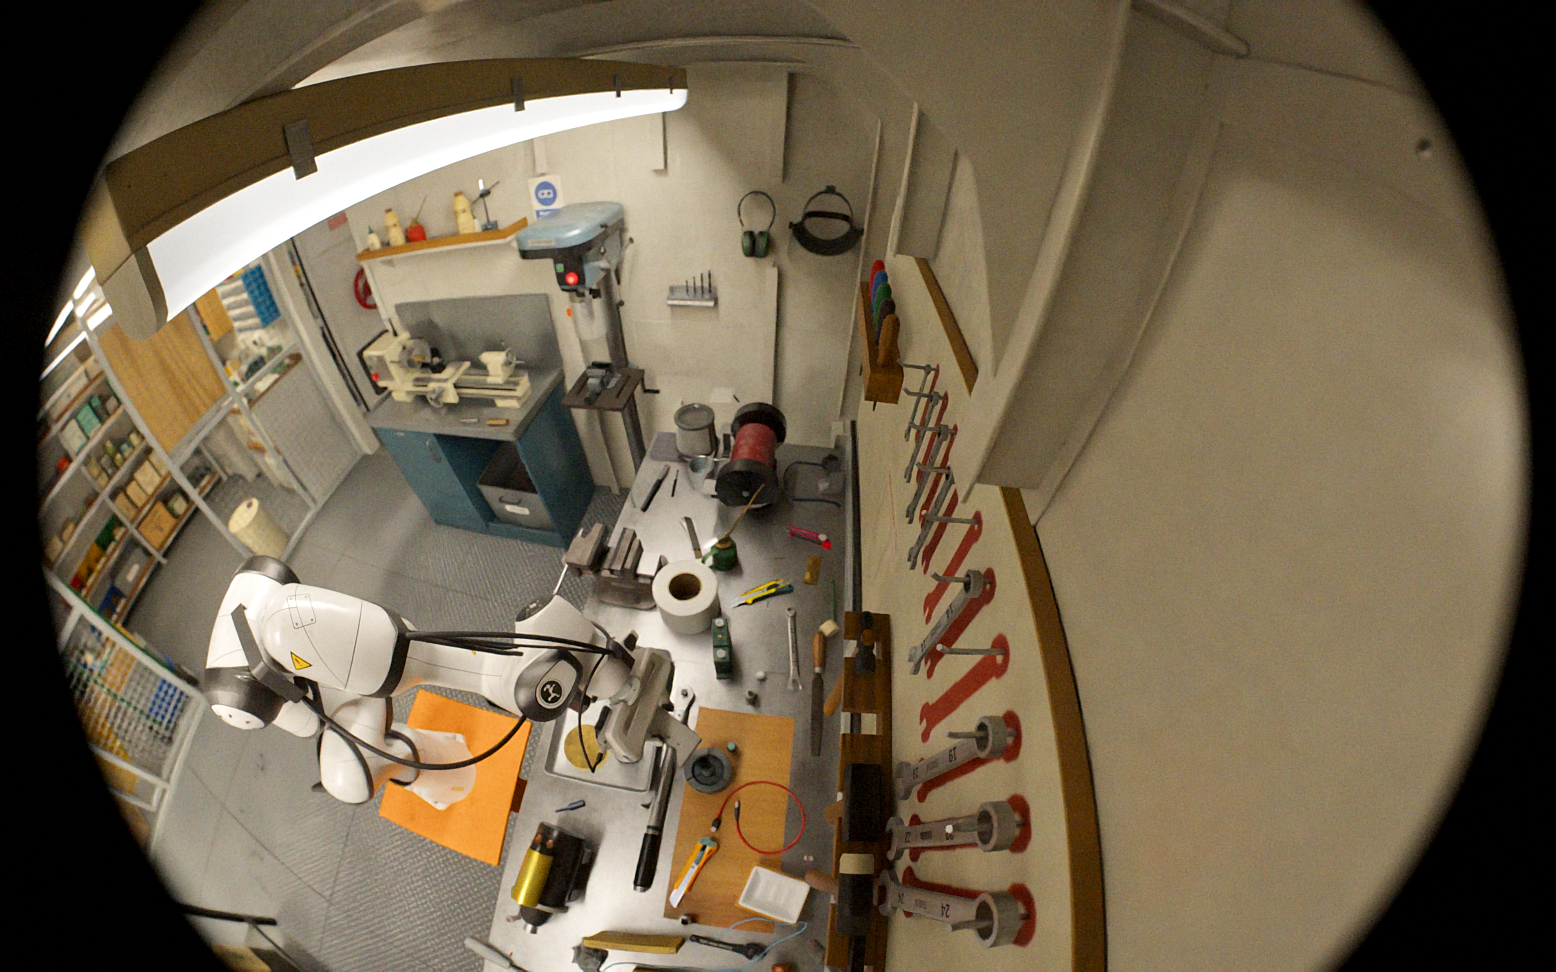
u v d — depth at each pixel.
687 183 1.406
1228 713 0.118
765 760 0.872
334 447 2.382
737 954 0.572
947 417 0.510
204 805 0.739
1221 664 0.130
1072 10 0.115
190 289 0.125
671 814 0.773
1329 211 0.077
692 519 1.312
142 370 0.829
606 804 0.770
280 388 1.847
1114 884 0.139
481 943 0.485
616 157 1.338
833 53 0.471
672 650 1.044
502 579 2.073
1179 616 0.162
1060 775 0.196
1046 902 0.161
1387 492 0.065
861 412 1.318
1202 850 0.101
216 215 0.124
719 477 1.204
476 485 2.008
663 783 0.798
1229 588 0.135
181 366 1.083
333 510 2.236
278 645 0.273
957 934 0.231
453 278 1.679
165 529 1.607
